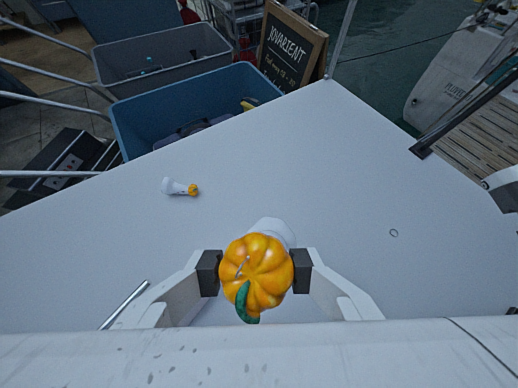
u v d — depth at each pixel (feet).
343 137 2.036
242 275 0.238
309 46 3.126
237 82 4.045
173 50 4.769
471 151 5.661
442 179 1.783
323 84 2.508
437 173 1.816
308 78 3.380
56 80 7.174
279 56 3.838
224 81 3.868
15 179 3.098
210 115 4.262
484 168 5.353
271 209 1.611
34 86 6.976
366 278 1.355
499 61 7.352
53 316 1.223
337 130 2.088
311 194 1.688
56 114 6.252
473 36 6.953
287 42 3.520
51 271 1.354
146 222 1.542
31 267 1.366
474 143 5.823
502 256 1.441
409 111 10.113
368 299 0.198
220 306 1.261
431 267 1.397
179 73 3.844
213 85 3.801
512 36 6.766
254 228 0.483
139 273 1.354
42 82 7.102
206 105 4.031
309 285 0.268
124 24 6.004
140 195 1.663
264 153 1.914
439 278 1.361
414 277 1.362
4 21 3.130
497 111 6.580
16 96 2.332
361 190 1.714
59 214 1.568
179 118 3.904
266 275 0.234
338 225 1.548
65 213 1.572
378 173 1.809
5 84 6.004
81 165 3.701
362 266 1.395
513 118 6.410
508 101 6.862
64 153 3.399
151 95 3.312
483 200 1.678
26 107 6.404
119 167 1.809
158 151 1.911
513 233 1.532
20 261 1.385
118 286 1.312
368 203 1.650
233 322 1.219
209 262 0.264
